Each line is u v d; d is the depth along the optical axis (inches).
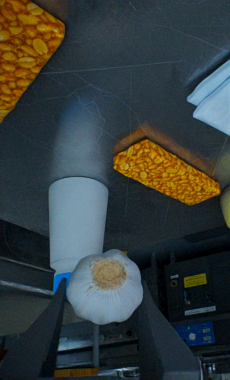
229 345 101.18
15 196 14.35
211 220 18.42
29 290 19.84
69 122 10.63
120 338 116.10
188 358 7.39
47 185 13.80
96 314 8.46
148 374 8.05
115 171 13.32
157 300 115.48
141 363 8.83
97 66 8.85
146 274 121.38
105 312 8.44
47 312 7.98
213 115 9.84
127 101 10.05
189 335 107.83
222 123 10.15
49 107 9.99
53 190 13.42
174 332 8.03
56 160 12.34
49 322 7.71
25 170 12.73
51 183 13.69
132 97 9.92
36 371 6.53
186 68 9.16
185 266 118.99
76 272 8.78
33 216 16.15
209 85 9.25
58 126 10.75
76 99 9.80
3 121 10.33
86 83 9.31
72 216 12.69
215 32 8.26
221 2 7.61
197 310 110.88
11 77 8.21
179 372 7.06
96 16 7.64
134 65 8.92
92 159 12.48
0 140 11.10
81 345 122.00
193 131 11.55
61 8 7.41
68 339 125.26
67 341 125.17
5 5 6.68
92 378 6.59
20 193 14.17
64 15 7.56
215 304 109.03
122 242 20.17
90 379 6.56
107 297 8.37
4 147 11.43
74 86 9.37
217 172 14.06
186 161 13.13
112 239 19.61
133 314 118.30
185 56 8.81
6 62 7.82
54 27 7.30
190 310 111.94
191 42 8.45
